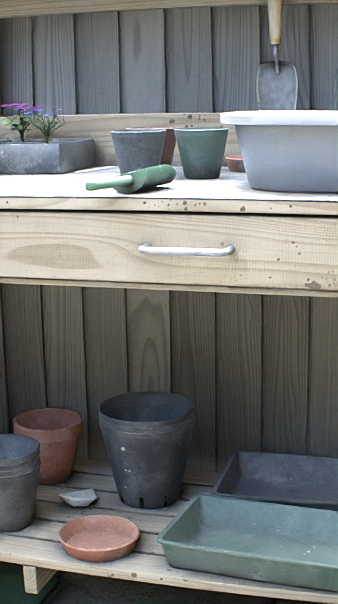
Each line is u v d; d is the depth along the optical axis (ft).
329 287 4.250
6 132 6.323
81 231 4.535
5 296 6.850
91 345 6.731
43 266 4.630
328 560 5.081
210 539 5.381
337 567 4.660
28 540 5.423
